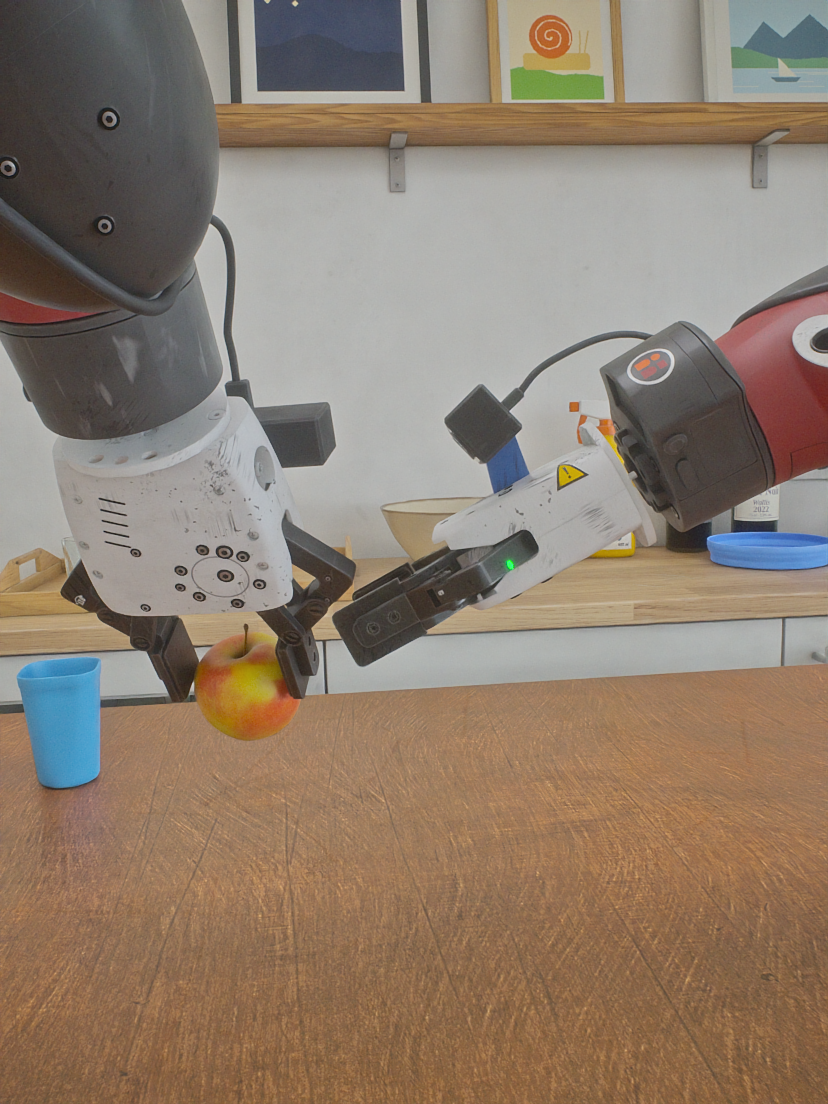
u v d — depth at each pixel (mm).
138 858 657
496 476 499
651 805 719
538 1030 461
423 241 1517
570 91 1454
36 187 204
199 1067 442
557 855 642
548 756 828
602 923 555
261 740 893
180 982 509
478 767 807
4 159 197
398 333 1534
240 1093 424
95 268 227
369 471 1562
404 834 682
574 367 1567
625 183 1531
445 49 1478
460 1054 445
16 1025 477
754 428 461
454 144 1489
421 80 1414
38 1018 482
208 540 425
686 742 853
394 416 1553
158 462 388
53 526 1530
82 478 410
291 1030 466
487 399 447
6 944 552
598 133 1454
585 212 1532
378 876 621
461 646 1153
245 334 1513
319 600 465
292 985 504
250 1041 459
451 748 856
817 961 511
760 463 470
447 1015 474
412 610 468
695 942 533
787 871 611
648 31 1501
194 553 431
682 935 540
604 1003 480
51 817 731
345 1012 479
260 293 1506
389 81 1415
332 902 589
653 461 474
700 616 1166
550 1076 429
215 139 238
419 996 491
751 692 996
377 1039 458
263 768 820
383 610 469
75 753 780
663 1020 465
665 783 761
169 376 369
